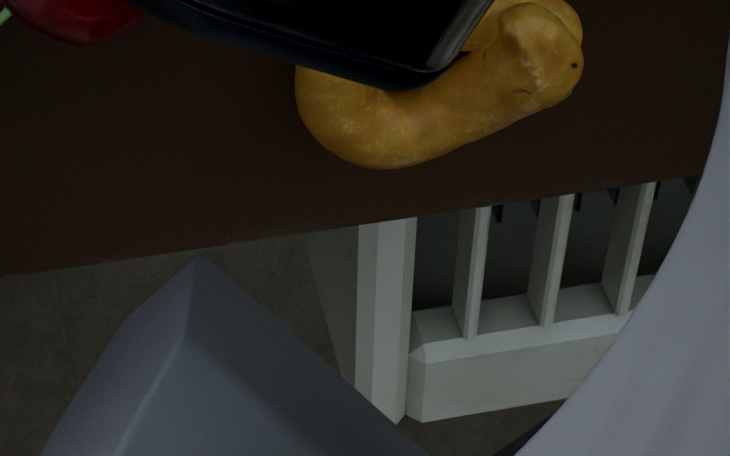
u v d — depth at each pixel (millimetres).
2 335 1300
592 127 255
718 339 92
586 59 244
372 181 253
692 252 99
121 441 138
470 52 228
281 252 1301
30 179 237
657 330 96
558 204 396
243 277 1314
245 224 254
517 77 221
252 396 156
